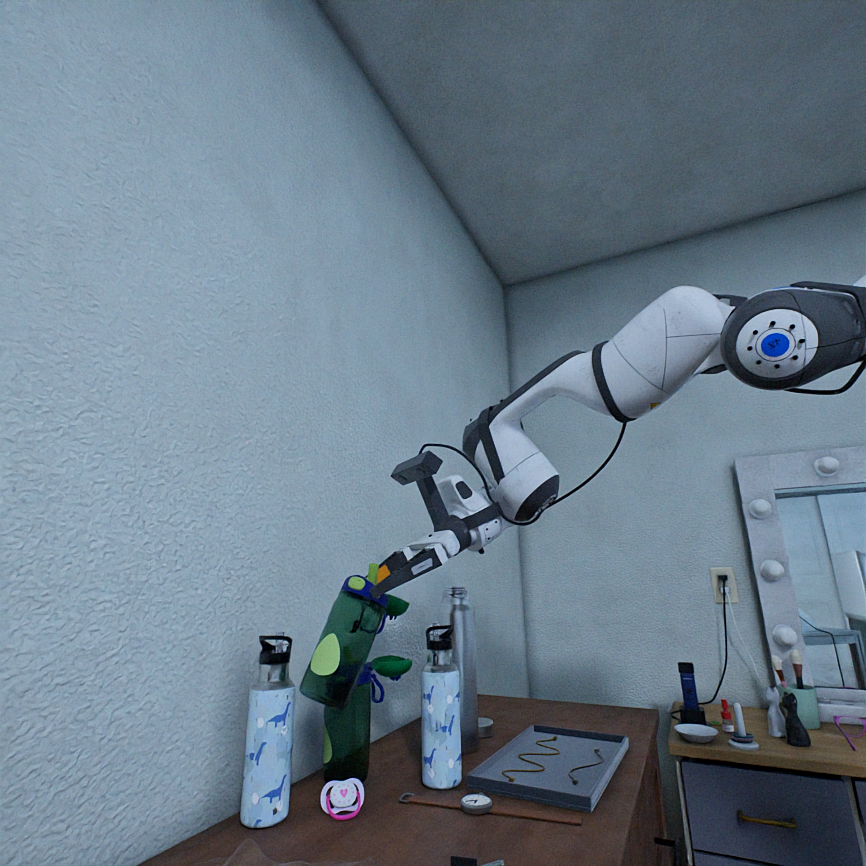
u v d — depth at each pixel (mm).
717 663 1617
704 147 1576
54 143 584
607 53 1287
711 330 587
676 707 1561
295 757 786
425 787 743
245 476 773
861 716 1347
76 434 562
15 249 532
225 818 662
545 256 2098
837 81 1371
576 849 568
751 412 1748
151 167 698
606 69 1328
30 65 572
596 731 997
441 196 1730
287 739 667
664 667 1677
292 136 1003
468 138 1529
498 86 1368
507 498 794
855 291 484
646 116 1466
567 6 1179
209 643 677
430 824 631
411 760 855
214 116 819
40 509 520
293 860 555
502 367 2112
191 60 791
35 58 578
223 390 758
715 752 1185
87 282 596
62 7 615
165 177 716
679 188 1741
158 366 665
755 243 1877
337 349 1042
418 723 1074
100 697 547
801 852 1088
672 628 1695
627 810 660
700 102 1425
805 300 486
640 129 1508
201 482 700
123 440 609
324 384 986
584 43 1262
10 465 502
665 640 1695
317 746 832
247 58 913
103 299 611
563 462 1996
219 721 674
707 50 1284
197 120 785
